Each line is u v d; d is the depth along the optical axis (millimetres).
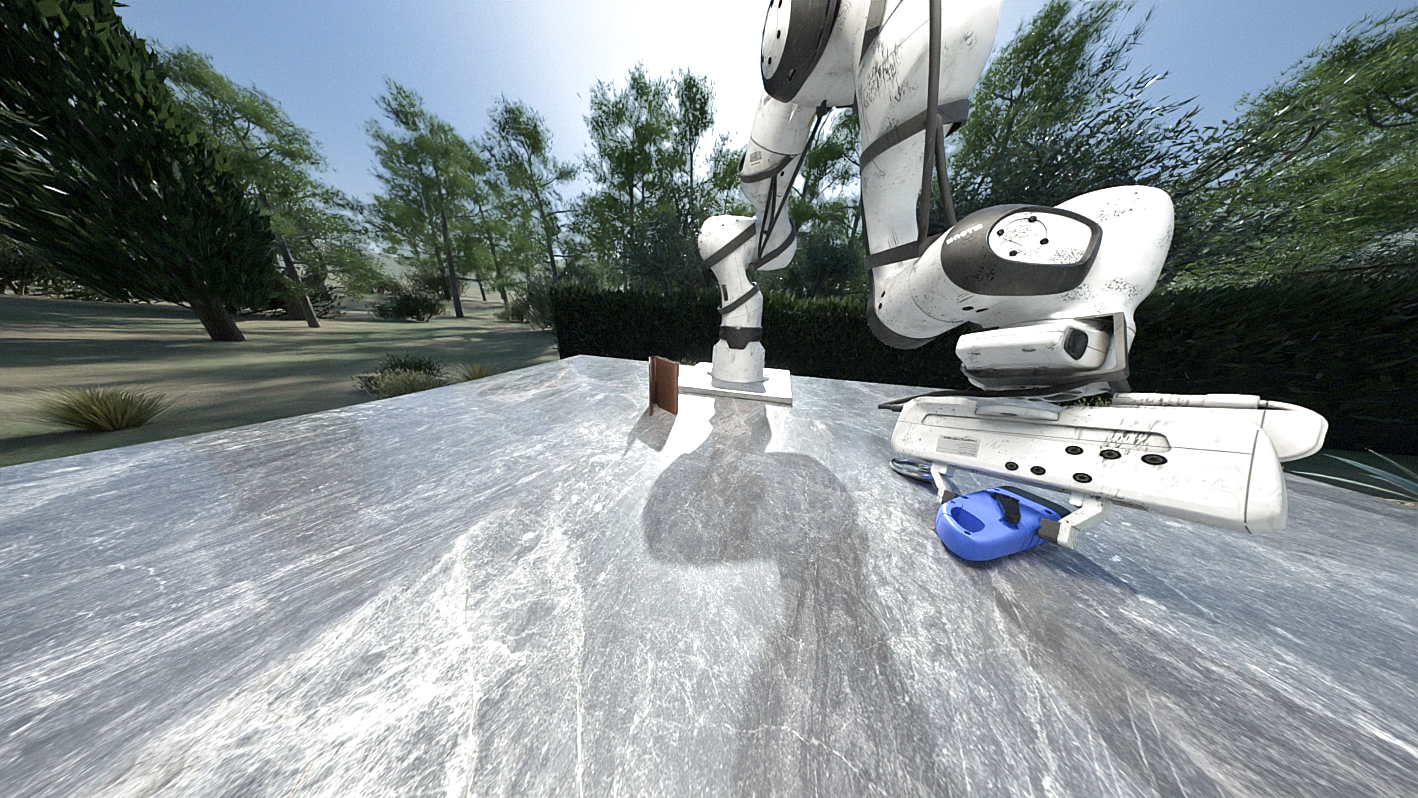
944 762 174
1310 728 223
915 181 416
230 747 182
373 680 198
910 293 368
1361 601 316
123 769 183
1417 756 223
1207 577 315
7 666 231
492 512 326
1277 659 257
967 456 339
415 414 564
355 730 180
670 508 340
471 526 307
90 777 183
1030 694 206
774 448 492
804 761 166
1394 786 209
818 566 276
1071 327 277
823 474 424
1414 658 277
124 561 289
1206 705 221
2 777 189
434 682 194
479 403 630
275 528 311
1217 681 235
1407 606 319
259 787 169
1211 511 245
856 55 393
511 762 164
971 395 367
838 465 449
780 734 174
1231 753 204
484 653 205
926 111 349
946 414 367
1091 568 305
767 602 241
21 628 250
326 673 203
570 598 238
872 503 367
